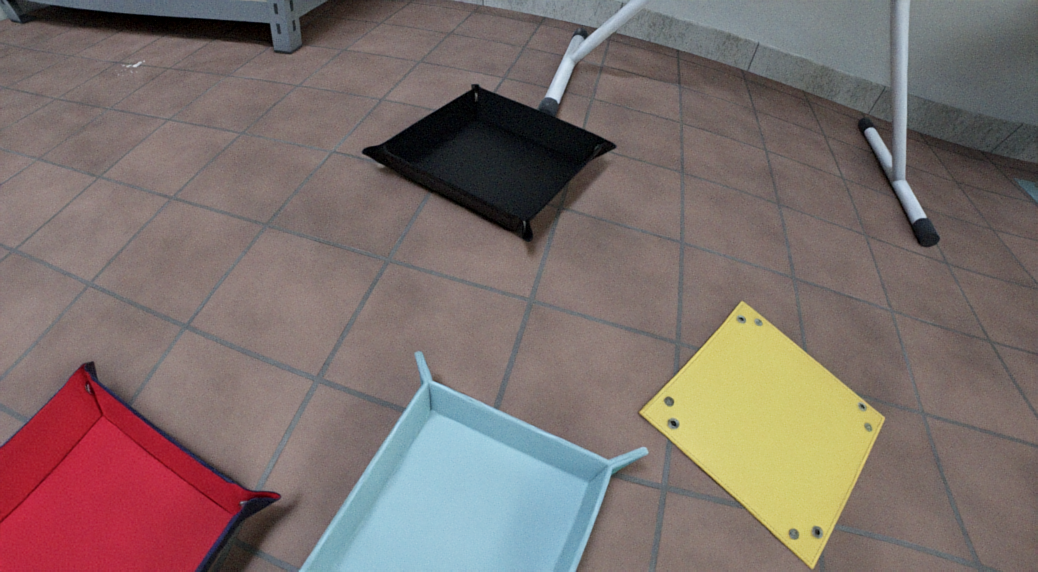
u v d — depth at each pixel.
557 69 0.833
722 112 0.797
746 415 0.413
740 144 0.730
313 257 0.500
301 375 0.412
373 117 0.682
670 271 0.527
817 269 0.553
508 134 0.671
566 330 0.465
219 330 0.433
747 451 0.389
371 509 0.340
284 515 0.333
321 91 0.727
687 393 0.425
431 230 0.538
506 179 0.604
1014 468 0.388
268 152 0.615
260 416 0.383
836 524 0.347
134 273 0.467
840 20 0.812
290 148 0.623
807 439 0.398
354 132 0.654
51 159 0.590
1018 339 0.504
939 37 0.770
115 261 0.475
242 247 0.502
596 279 0.510
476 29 0.931
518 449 0.378
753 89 0.890
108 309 0.434
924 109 0.859
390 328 0.451
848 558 0.329
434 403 0.389
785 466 0.380
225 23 0.923
